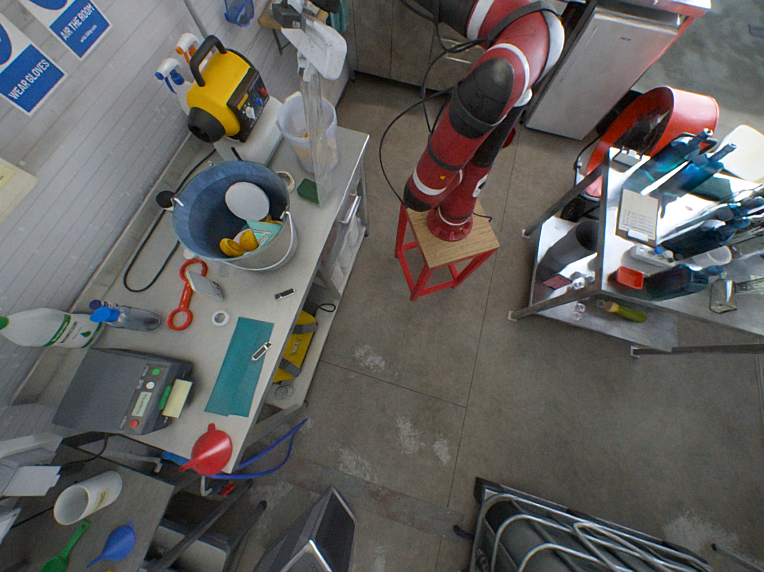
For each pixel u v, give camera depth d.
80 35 0.685
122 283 0.908
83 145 0.755
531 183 2.112
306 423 1.577
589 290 1.109
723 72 2.528
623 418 1.618
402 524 1.441
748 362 1.732
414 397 1.631
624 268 1.027
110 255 0.876
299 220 0.992
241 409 0.799
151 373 0.725
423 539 1.424
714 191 1.151
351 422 1.583
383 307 1.793
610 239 1.083
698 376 1.700
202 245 0.770
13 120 0.621
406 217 1.359
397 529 1.434
